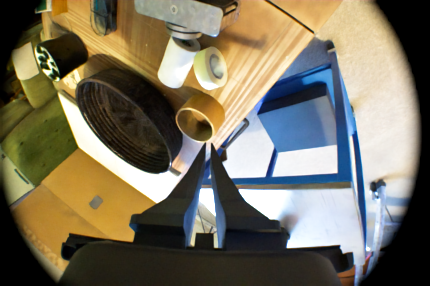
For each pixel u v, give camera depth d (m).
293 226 0.438
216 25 0.180
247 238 0.089
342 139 0.368
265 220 0.090
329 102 0.648
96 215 0.795
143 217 0.089
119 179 0.919
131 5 0.274
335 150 1.116
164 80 0.289
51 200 0.746
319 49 0.811
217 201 0.122
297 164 1.338
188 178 0.125
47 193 0.754
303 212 0.381
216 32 0.185
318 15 0.185
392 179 1.037
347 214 0.324
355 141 0.737
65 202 0.770
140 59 0.343
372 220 1.349
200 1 0.173
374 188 1.078
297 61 0.893
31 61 1.023
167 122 0.357
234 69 0.274
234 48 0.253
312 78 0.710
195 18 0.184
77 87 0.368
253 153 1.470
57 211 0.733
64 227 0.708
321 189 0.315
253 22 0.220
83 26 0.349
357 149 0.702
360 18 0.652
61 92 0.572
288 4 0.191
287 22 0.204
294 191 0.349
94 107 0.475
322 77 0.690
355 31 0.693
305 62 0.878
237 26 0.232
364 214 0.511
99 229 0.770
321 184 0.322
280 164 1.416
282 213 0.420
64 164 0.850
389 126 0.862
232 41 0.248
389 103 0.797
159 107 0.348
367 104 0.857
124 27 0.309
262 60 0.247
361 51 0.730
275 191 0.376
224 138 0.384
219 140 0.395
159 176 0.617
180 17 0.190
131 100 0.313
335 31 0.733
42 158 1.176
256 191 0.407
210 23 0.182
